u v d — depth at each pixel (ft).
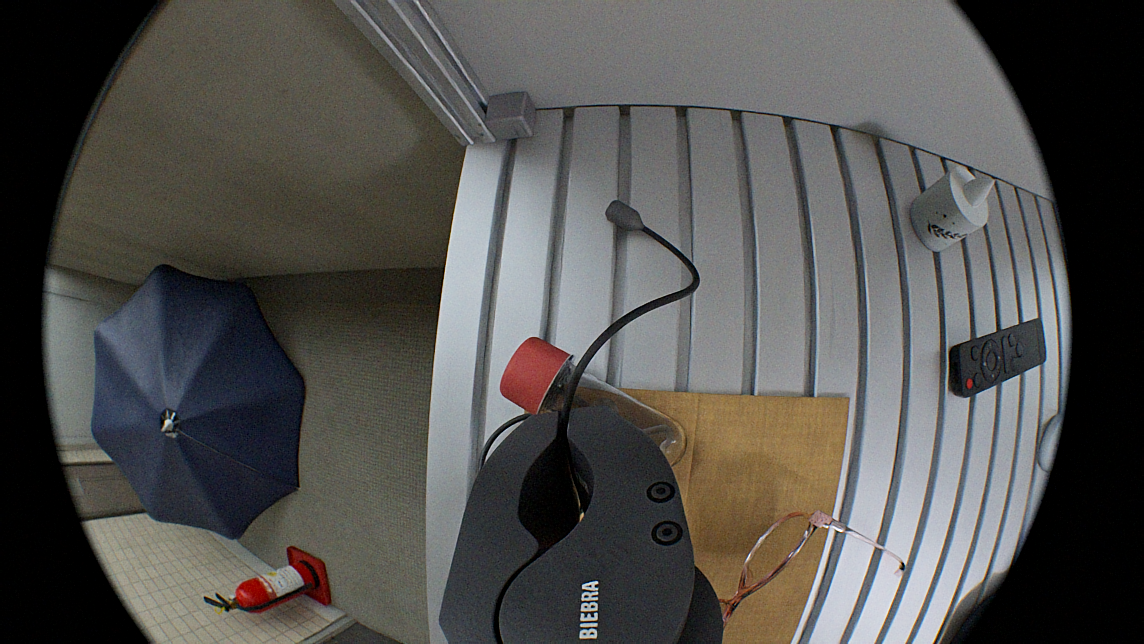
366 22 0.483
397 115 1.319
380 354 3.763
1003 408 0.514
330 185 1.915
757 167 0.775
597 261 0.831
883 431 0.632
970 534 0.488
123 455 2.300
